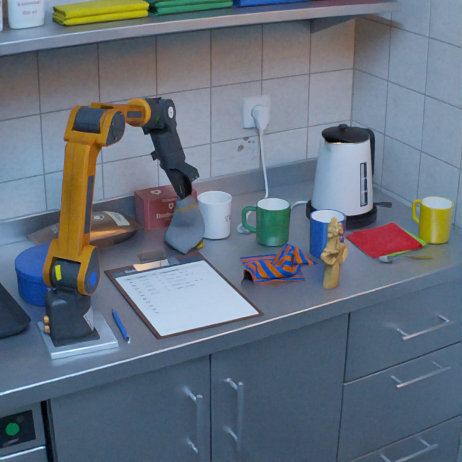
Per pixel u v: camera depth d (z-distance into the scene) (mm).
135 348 1712
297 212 2319
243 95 2337
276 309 1857
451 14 2097
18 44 1705
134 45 2129
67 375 1622
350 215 2222
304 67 2401
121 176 2242
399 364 2108
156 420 1790
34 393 1596
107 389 1701
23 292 1864
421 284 2011
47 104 2072
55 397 1647
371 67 2416
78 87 2096
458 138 2175
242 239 2167
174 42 2180
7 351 1690
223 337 1772
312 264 2044
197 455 1882
